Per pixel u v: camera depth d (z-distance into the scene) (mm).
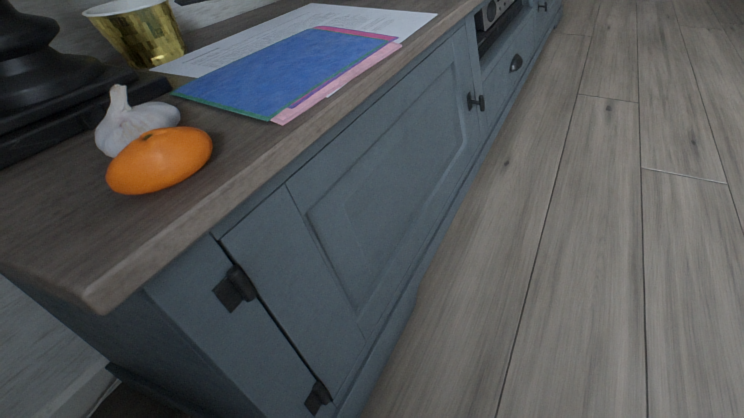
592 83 1293
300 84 407
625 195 839
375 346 520
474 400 512
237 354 324
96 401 507
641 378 534
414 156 593
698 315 610
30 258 229
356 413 489
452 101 723
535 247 723
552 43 1603
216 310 303
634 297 636
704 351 564
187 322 282
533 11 1310
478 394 518
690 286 653
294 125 351
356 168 465
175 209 263
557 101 1191
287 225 364
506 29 1108
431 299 635
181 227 256
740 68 1389
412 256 611
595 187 861
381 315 539
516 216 789
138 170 259
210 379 347
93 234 245
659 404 507
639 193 844
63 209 263
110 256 230
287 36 546
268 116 356
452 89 722
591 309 619
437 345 572
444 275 673
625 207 809
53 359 471
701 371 541
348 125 439
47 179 290
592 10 1994
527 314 612
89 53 480
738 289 648
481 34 947
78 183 286
